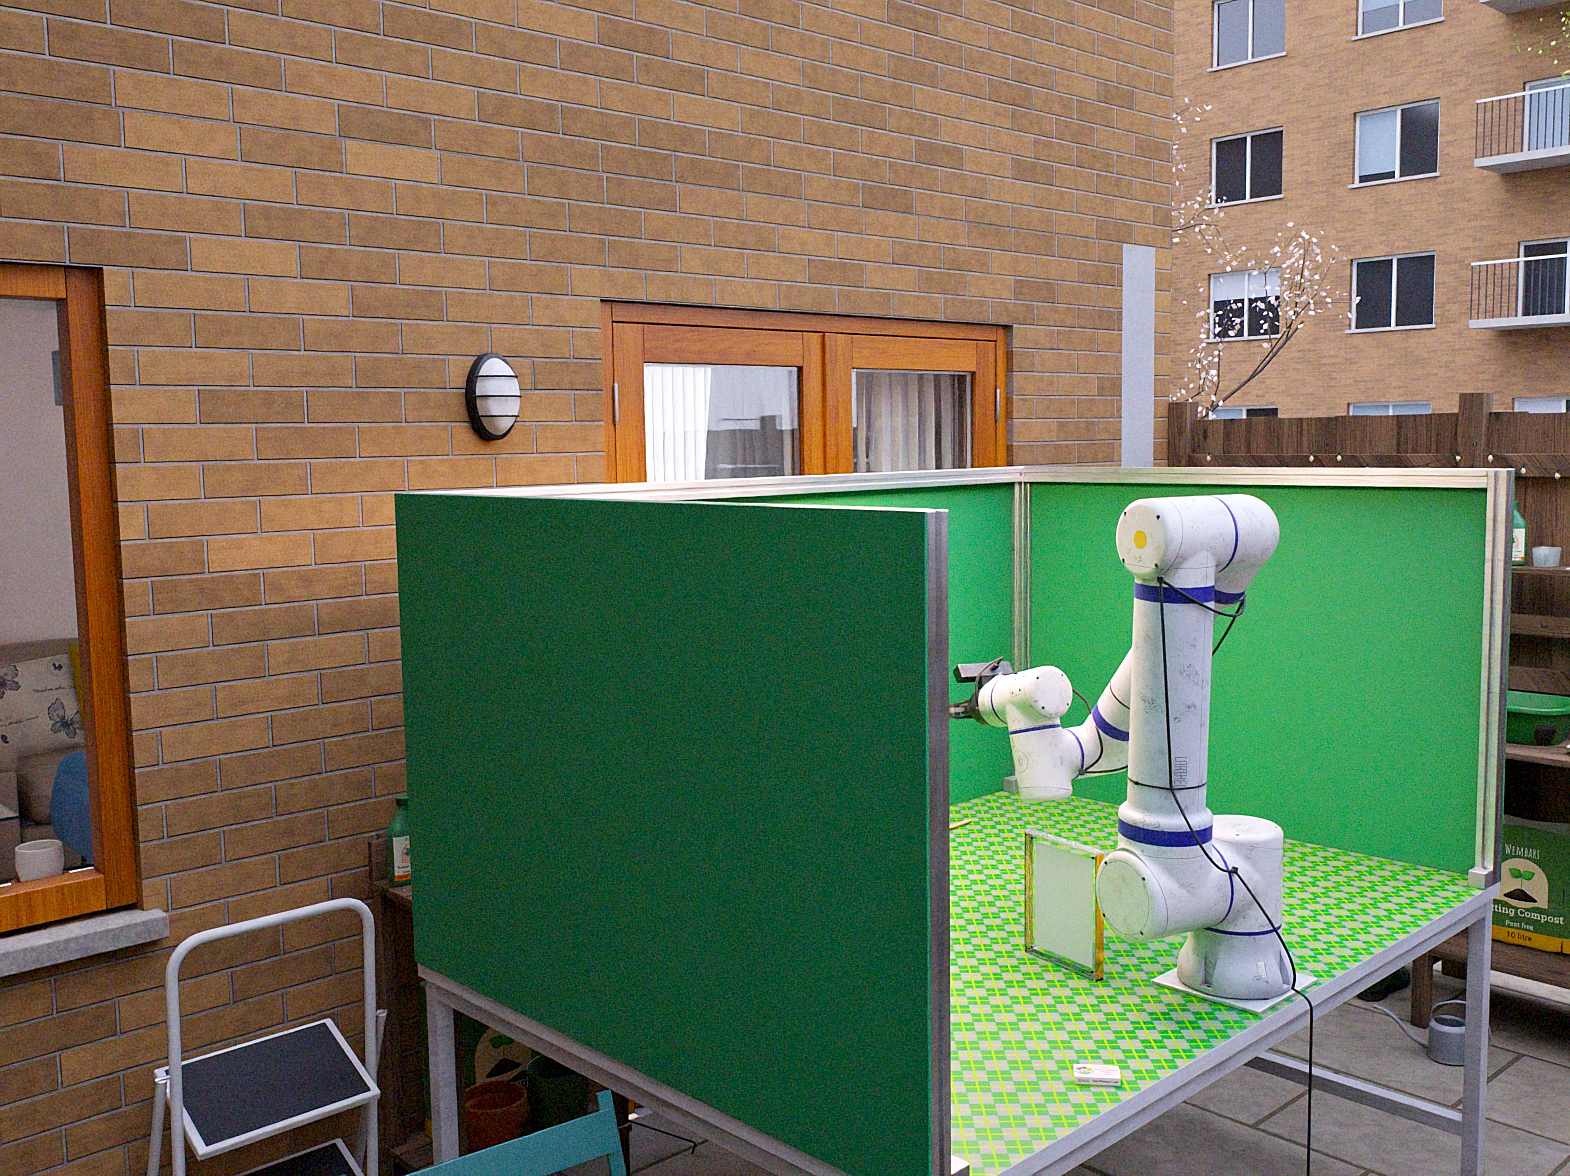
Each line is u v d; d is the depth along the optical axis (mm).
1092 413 4931
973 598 3905
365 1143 3099
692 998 2174
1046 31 4631
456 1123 2824
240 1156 3054
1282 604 3483
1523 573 4258
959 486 3835
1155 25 5034
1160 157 5105
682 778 2148
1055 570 3953
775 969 2033
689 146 3689
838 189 4053
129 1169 2900
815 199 3996
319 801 3124
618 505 2206
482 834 2571
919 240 4293
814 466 4097
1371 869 3271
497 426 3297
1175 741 2407
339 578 3122
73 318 2756
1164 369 5208
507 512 2428
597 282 3526
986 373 4581
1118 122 4924
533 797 2442
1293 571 3456
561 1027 2438
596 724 2294
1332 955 2743
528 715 2433
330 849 3148
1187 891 2431
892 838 1849
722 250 3785
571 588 2313
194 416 2892
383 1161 3284
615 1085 2366
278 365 3001
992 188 4501
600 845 2313
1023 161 4595
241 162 2923
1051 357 4758
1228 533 2392
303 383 3040
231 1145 2717
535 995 2489
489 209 3312
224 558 2951
